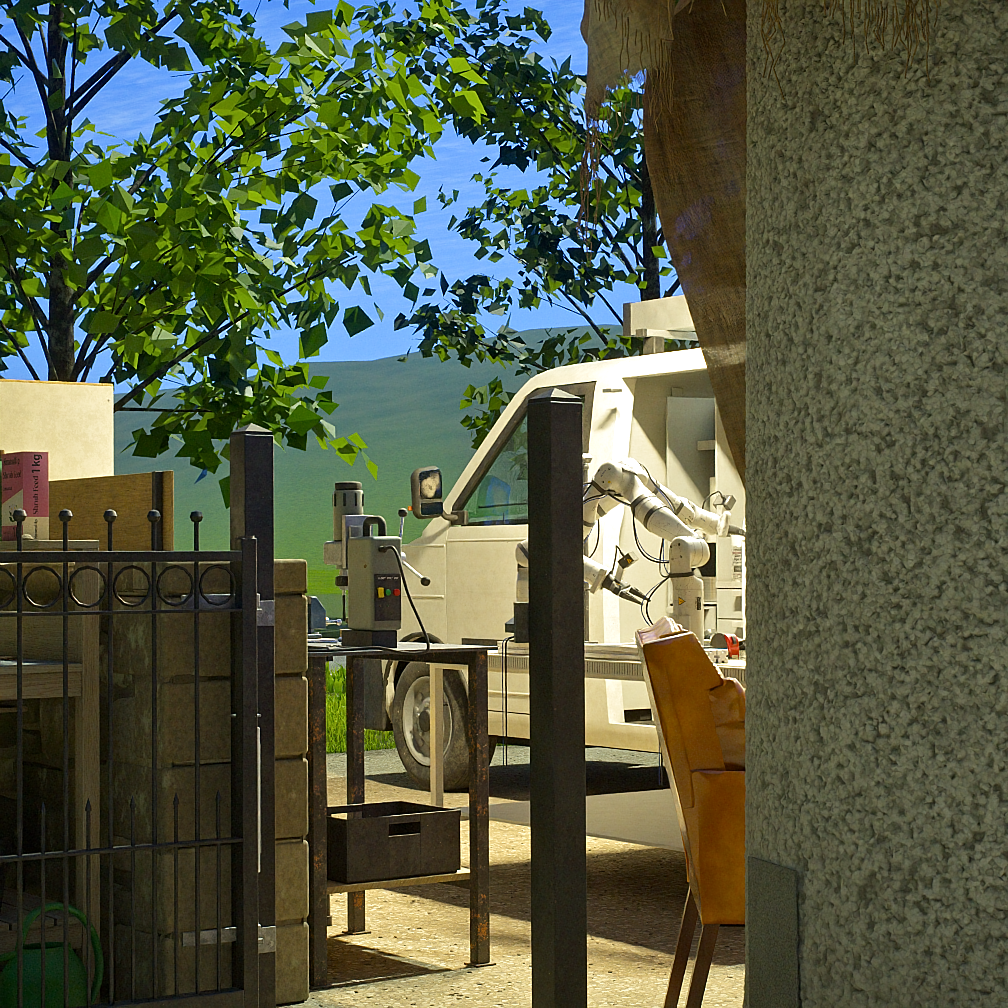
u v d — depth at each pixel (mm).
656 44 3261
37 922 5229
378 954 6070
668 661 4736
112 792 4923
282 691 5392
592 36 3325
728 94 3727
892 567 2893
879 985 2894
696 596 6511
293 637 5414
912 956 2860
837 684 2960
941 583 2852
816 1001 2983
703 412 9545
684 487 9471
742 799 4687
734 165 3710
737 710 4681
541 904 4230
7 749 6035
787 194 3084
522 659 7100
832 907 2960
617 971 5792
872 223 2933
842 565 2957
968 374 2838
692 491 9496
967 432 2838
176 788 5217
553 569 4216
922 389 2875
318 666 5615
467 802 9897
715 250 3687
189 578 5253
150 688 5269
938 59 2873
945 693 2841
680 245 3692
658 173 3679
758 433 3174
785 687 3066
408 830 6119
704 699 4730
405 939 6309
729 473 9199
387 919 6658
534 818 4252
